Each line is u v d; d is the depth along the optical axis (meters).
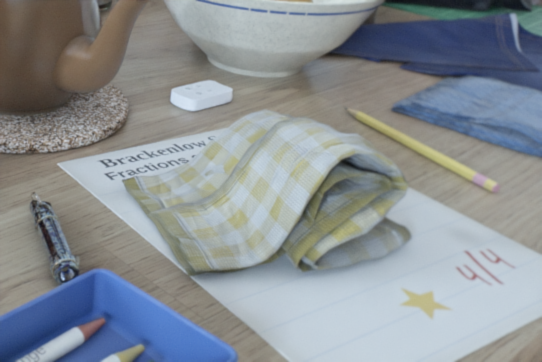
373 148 0.452
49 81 0.594
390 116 0.697
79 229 0.478
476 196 0.556
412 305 0.424
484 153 0.631
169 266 0.446
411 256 0.472
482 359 0.386
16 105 0.605
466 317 0.417
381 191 0.446
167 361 0.363
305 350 0.382
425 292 0.436
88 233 0.475
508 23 0.957
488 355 0.389
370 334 0.397
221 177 0.508
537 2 1.180
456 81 0.767
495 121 0.660
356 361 0.377
